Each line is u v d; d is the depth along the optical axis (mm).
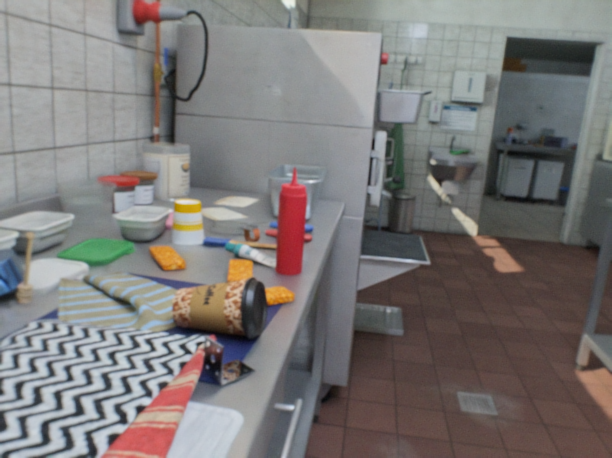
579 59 9842
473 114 5012
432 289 3544
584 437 1960
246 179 1847
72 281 825
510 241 5153
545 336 2887
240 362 611
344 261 1869
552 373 2458
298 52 1724
